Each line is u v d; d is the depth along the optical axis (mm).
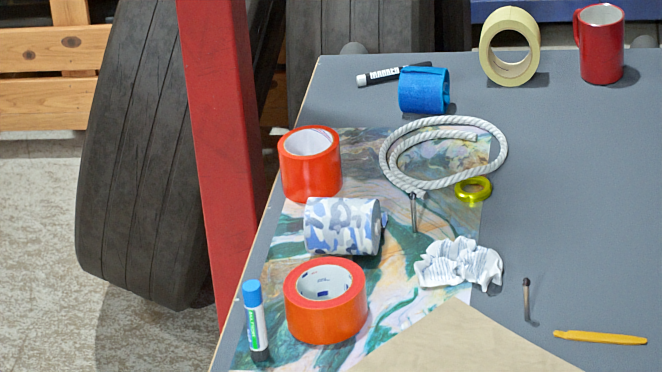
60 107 4245
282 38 3865
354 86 2546
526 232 2110
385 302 2006
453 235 2124
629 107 2378
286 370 1905
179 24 2436
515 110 2412
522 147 2310
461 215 2165
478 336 1918
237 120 2490
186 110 3006
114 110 3018
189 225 3095
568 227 2108
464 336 1920
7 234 4014
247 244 2588
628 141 2289
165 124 3014
